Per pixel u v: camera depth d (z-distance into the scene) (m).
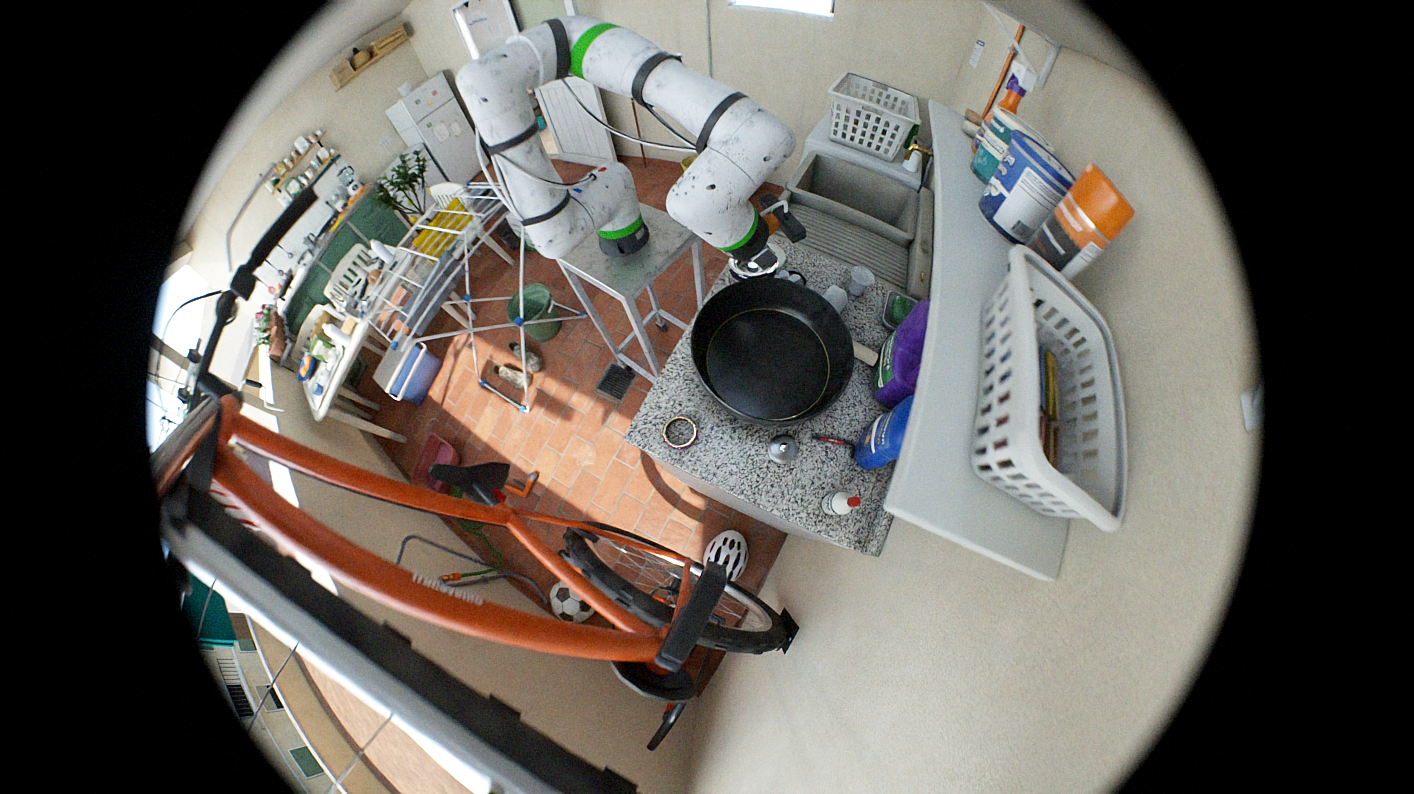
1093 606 0.098
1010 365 0.159
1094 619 0.090
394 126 1.505
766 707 0.557
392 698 0.086
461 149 2.192
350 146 1.184
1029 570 0.161
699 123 0.362
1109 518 0.094
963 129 0.365
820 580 0.740
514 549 1.437
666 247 0.858
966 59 0.562
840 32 0.823
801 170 1.016
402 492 0.348
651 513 1.481
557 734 0.582
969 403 0.204
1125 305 0.127
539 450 1.594
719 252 1.936
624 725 0.762
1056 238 0.160
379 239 1.933
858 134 0.987
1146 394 0.100
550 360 1.753
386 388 1.396
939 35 0.558
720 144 0.368
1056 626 0.125
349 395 1.422
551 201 0.531
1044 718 0.077
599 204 0.646
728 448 0.649
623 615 0.435
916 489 0.189
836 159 1.049
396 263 1.180
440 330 1.903
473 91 0.251
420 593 0.199
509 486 1.510
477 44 1.557
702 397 0.683
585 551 0.621
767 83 1.318
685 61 1.316
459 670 0.597
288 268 1.194
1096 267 0.170
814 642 0.569
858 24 0.731
